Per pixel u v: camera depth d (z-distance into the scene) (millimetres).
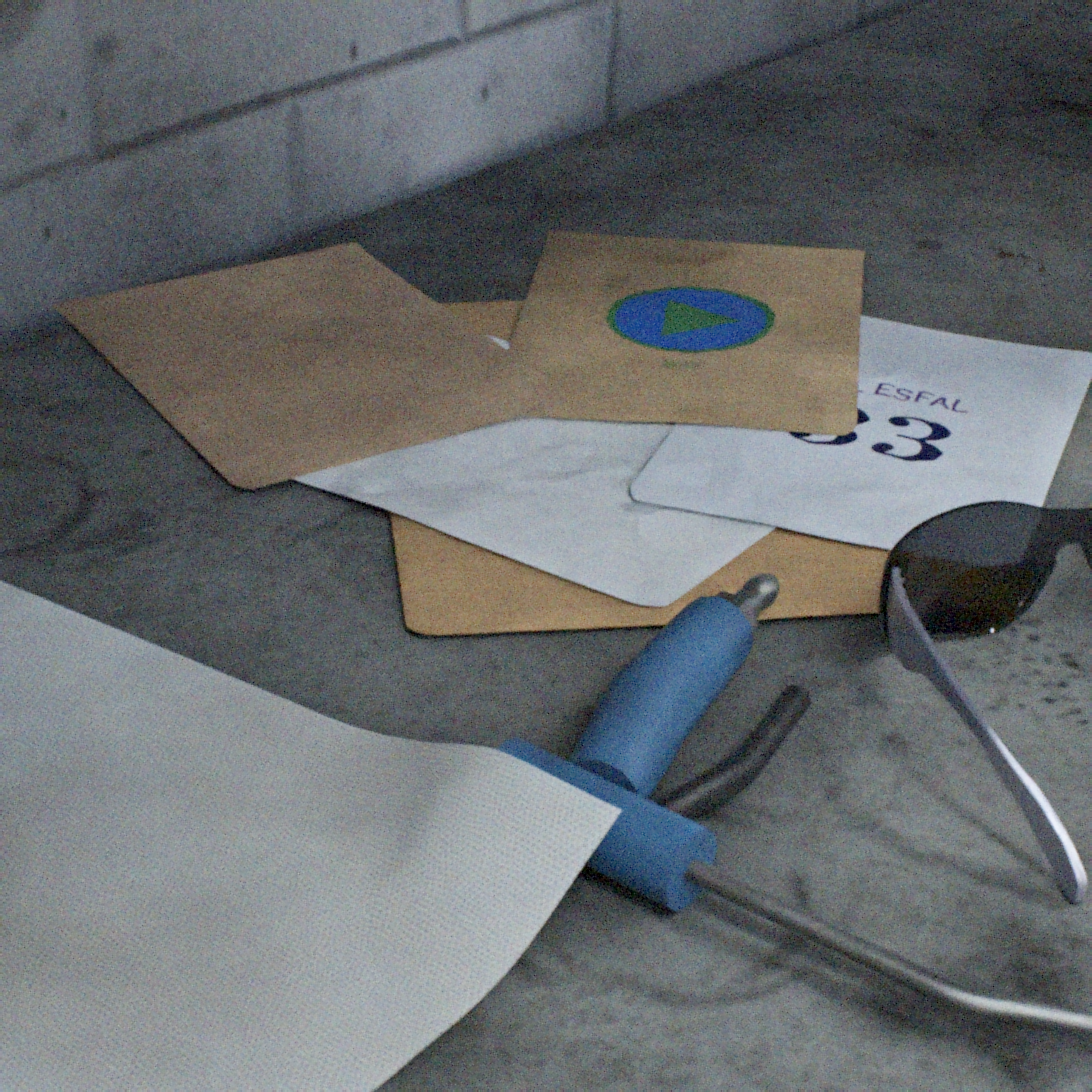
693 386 900
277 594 772
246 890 636
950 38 1284
